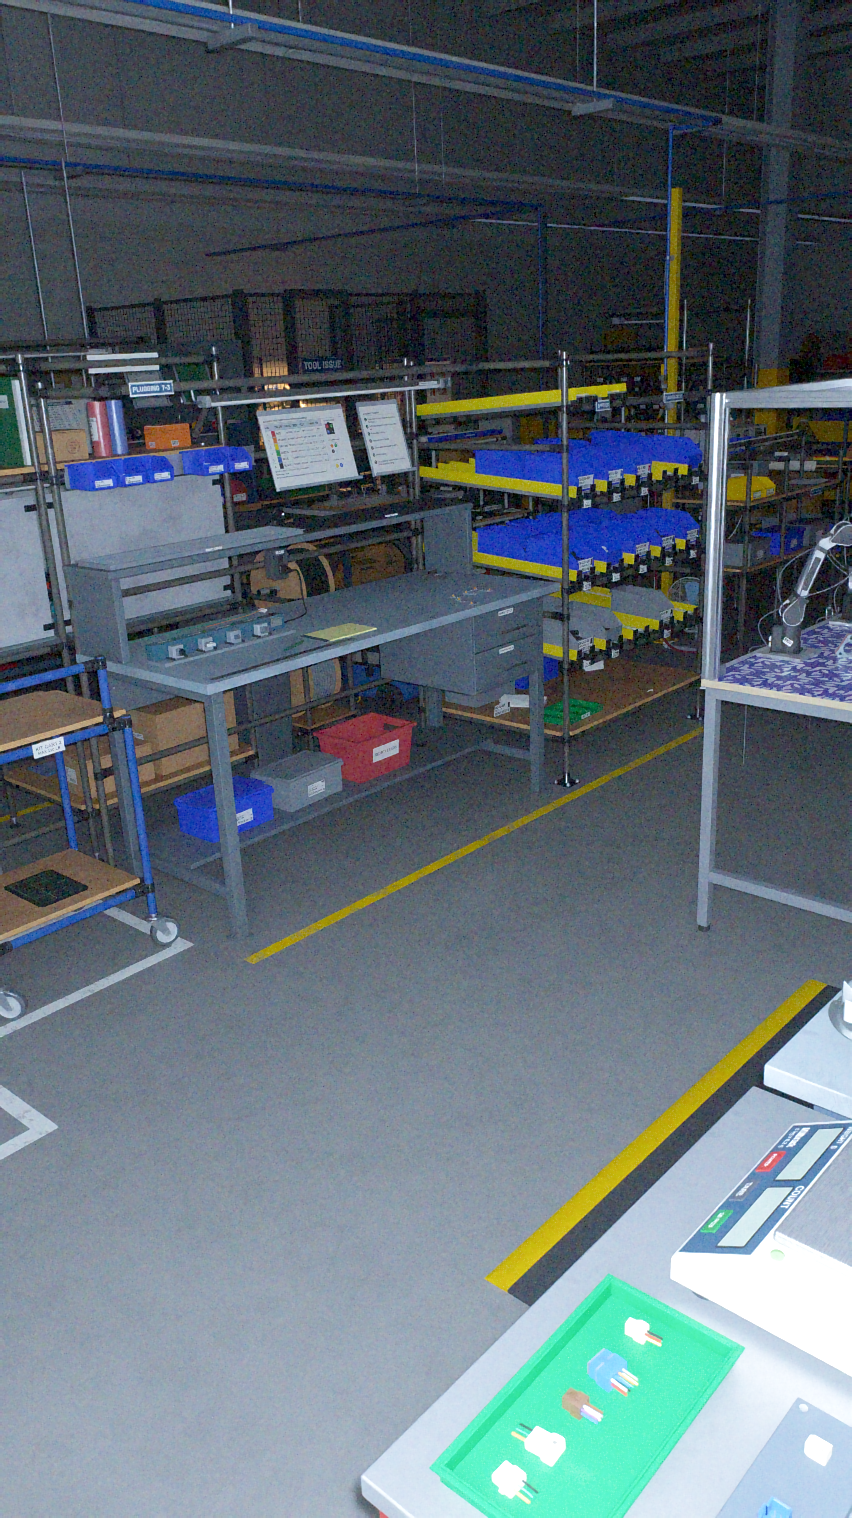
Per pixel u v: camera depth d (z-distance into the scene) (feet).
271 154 30.011
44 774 15.653
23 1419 6.997
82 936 12.906
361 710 20.585
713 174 65.594
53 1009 11.460
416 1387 7.081
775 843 14.384
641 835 14.810
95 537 13.939
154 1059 10.556
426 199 28.359
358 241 46.918
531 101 24.531
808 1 32.566
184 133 40.470
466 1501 3.199
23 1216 8.677
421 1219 8.449
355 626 13.459
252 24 12.951
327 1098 9.879
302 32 13.608
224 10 18.027
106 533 14.040
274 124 43.153
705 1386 3.436
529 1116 9.519
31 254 36.998
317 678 17.706
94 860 12.789
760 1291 3.608
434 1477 3.272
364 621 13.781
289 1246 8.255
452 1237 8.263
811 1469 3.205
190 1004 11.431
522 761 17.660
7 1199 8.864
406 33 46.995
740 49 60.205
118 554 12.839
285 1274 8.004
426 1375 7.160
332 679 17.927
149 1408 7.029
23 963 12.382
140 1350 7.446
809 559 11.743
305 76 43.761
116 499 14.050
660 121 27.534
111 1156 9.288
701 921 12.308
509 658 15.172
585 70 55.649
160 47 39.174
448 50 48.866
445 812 15.860
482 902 13.233
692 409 36.833
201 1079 10.227
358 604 14.733
